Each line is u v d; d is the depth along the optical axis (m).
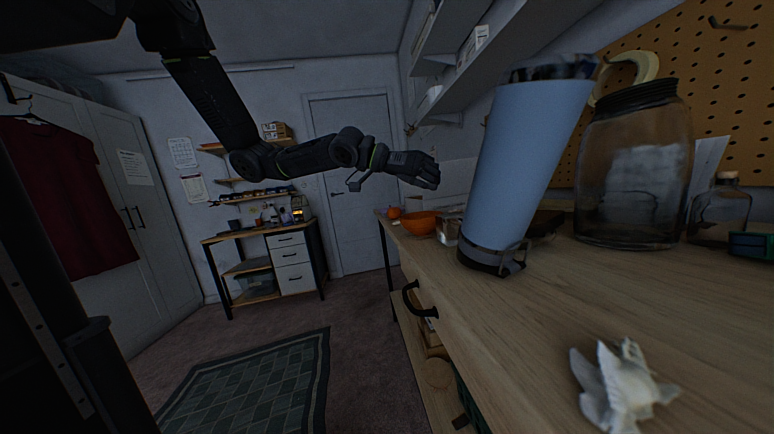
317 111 1.933
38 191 1.037
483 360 0.157
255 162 0.449
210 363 1.250
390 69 1.968
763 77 0.275
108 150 1.430
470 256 0.266
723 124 0.312
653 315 0.160
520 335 0.160
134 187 1.572
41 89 1.140
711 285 0.183
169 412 0.968
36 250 0.235
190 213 1.911
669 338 0.139
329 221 2.124
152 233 1.653
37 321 0.223
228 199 1.774
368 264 2.304
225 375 1.143
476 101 0.914
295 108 1.896
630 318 0.160
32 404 0.213
